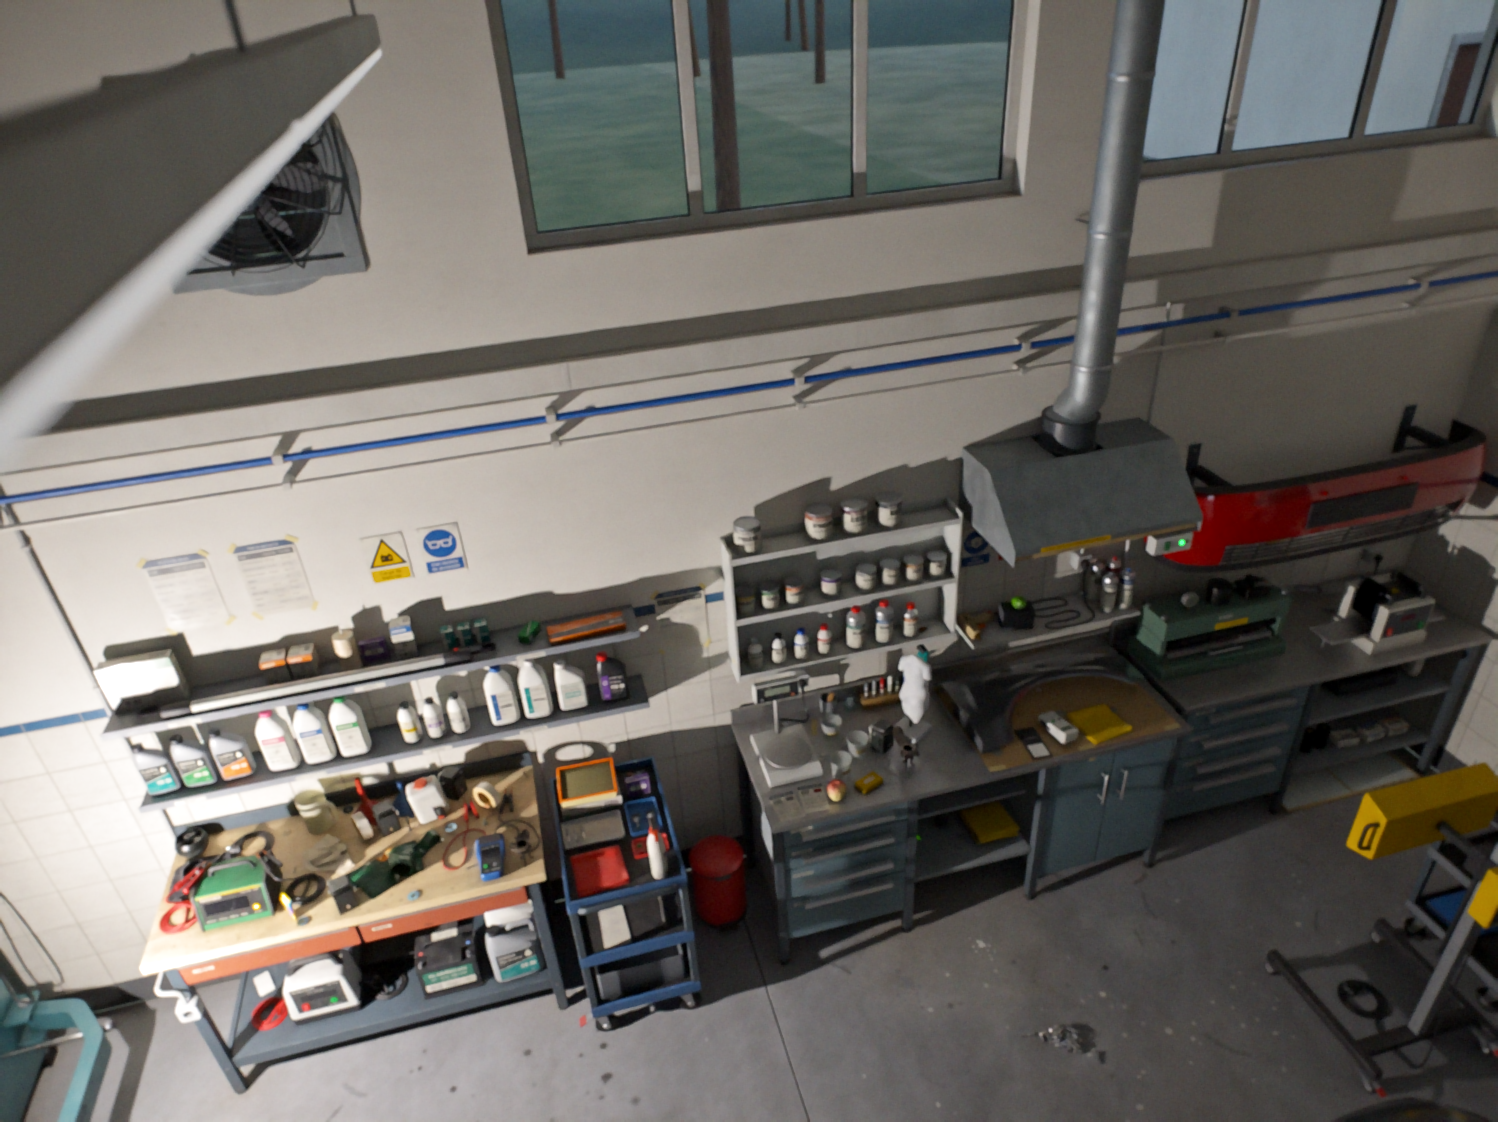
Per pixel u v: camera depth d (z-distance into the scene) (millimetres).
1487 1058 3860
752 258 3457
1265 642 4633
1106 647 4787
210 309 3099
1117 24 3155
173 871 3889
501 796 4147
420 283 3219
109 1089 4075
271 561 3557
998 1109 3800
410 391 3324
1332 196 3929
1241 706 4512
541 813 4479
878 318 3628
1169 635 4453
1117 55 3187
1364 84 3823
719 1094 3913
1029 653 4704
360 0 2802
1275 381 4318
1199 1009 4107
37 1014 3976
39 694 3587
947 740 4286
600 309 3410
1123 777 4360
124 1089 4071
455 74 2952
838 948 4463
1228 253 3937
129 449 3187
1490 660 4768
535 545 3797
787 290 3547
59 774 3767
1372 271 4085
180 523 3408
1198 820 4989
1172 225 3812
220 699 3576
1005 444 4064
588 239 3361
